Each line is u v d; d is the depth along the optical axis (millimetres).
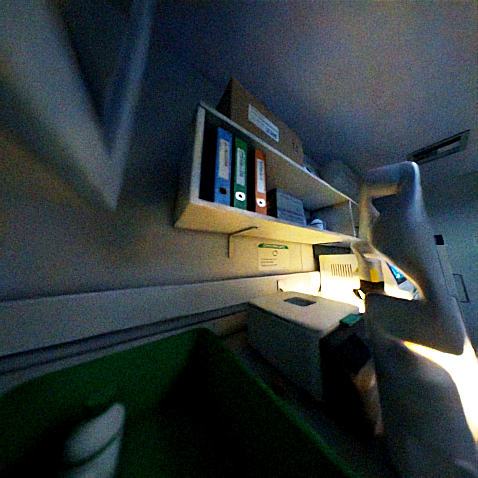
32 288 329
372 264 511
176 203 503
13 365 300
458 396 181
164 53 621
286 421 167
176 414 279
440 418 178
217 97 762
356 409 243
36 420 210
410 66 692
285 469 159
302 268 964
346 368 269
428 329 189
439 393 182
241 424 220
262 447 185
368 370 288
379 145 1171
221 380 279
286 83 758
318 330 321
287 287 782
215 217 400
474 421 269
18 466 195
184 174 415
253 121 477
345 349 302
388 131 1043
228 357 275
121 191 457
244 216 391
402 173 313
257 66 691
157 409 289
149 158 521
